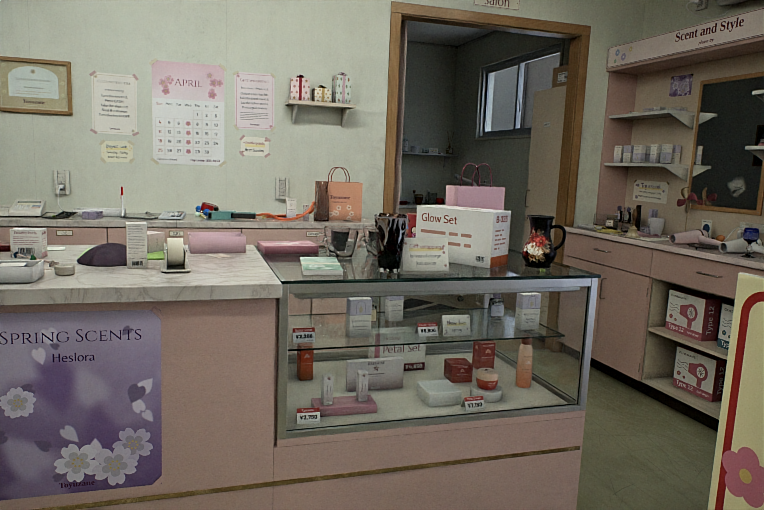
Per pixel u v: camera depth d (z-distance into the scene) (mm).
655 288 3260
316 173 3437
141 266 1522
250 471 1493
